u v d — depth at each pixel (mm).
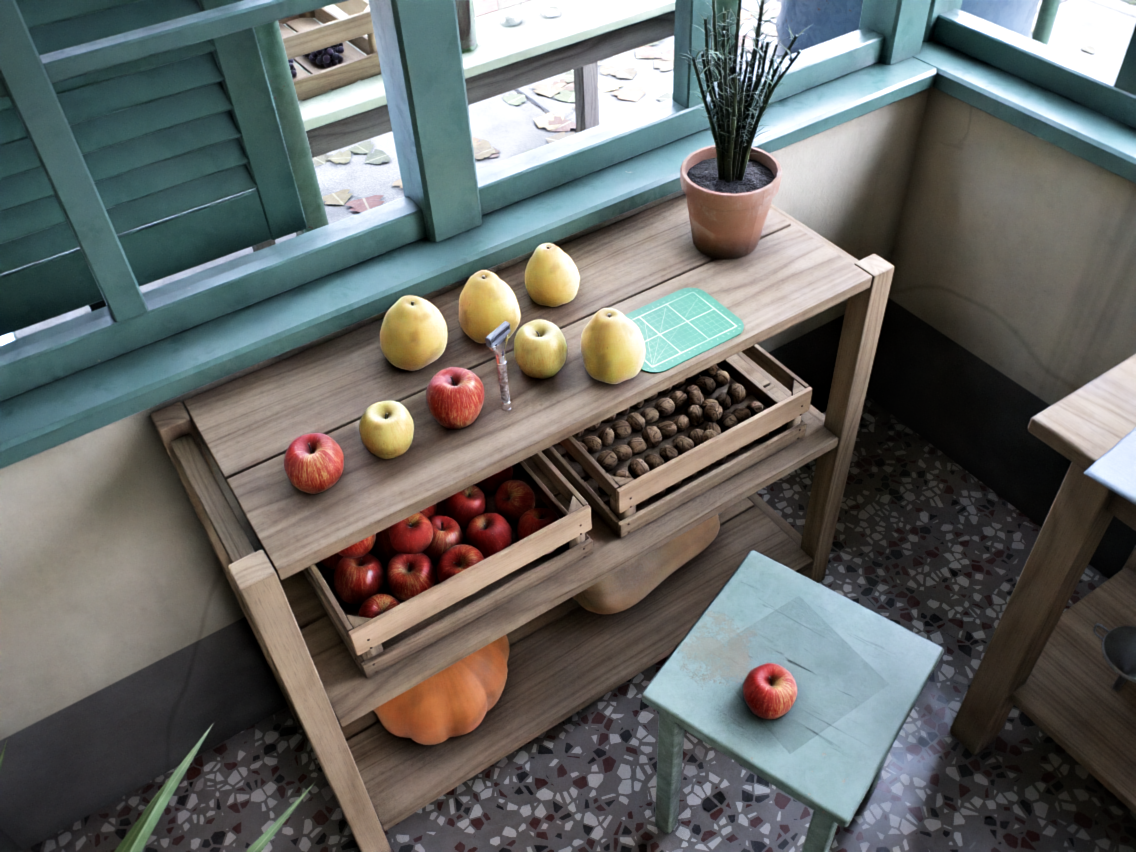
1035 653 1590
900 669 1423
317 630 1516
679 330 1433
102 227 1243
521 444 1288
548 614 1935
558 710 1788
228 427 1335
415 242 1522
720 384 1827
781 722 1374
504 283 1414
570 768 1815
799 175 1857
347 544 1202
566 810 1759
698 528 1952
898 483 2264
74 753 1680
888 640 1458
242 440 1316
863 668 1427
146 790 1821
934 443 2335
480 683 1685
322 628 1518
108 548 1470
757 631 1479
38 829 1741
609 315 1317
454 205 1496
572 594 1559
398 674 1455
